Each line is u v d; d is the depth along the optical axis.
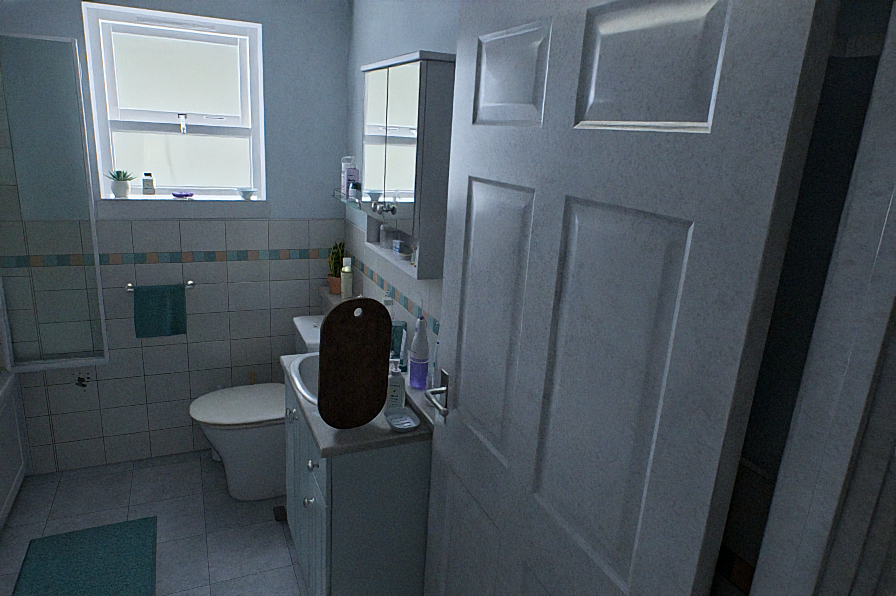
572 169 1.032
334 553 1.734
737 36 0.717
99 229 2.612
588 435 1.036
